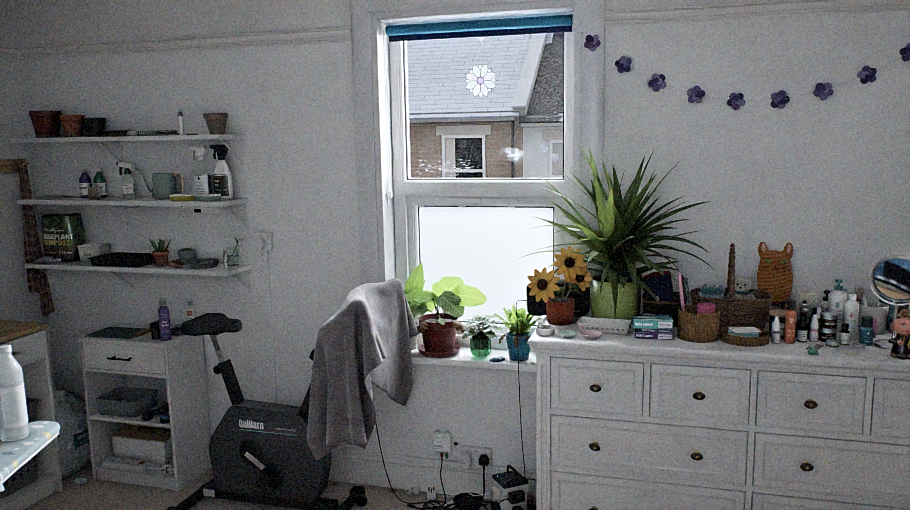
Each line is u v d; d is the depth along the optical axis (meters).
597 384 2.865
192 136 3.576
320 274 3.750
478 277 3.703
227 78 3.720
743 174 3.128
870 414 2.614
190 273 3.702
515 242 3.623
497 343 3.681
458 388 3.641
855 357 2.591
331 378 3.105
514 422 3.588
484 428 3.636
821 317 2.778
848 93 2.972
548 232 3.570
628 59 3.152
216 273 3.661
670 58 3.135
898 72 2.913
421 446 3.747
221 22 3.681
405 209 3.704
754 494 2.766
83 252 3.978
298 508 3.537
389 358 3.385
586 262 3.349
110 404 3.884
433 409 3.696
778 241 3.132
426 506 3.605
